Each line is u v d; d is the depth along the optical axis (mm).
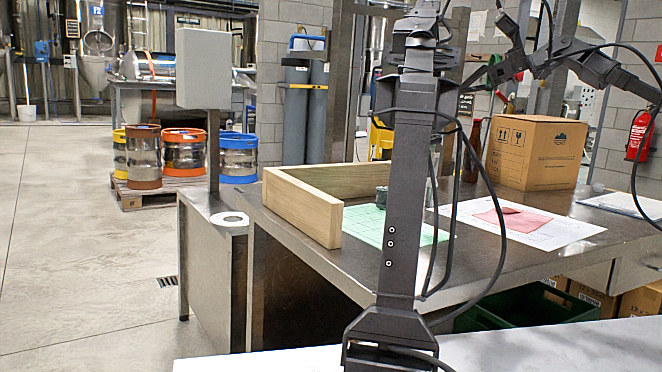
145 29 9499
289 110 4532
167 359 1827
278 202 1134
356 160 6271
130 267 2609
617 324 873
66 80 9021
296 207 1052
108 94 9430
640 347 800
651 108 4030
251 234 1308
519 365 725
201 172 4252
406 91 506
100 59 7992
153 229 3218
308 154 4811
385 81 531
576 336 821
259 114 4664
